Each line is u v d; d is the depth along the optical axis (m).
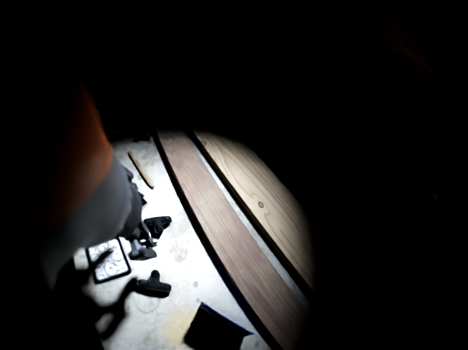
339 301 0.349
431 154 1.490
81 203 0.082
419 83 2.129
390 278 0.382
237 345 0.274
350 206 1.898
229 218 0.466
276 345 0.280
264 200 0.528
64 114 0.060
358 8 2.476
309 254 0.434
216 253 0.399
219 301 0.339
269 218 0.489
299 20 3.769
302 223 0.497
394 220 1.883
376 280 0.426
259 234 0.473
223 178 0.573
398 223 0.460
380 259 1.459
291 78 4.068
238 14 1.657
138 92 2.696
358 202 1.970
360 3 2.369
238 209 0.514
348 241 1.569
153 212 0.450
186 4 1.936
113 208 0.136
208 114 0.779
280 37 4.053
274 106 3.181
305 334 0.289
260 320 0.308
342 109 3.355
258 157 0.650
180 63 1.765
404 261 0.347
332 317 0.324
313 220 0.511
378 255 1.491
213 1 1.644
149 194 0.483
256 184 0.563
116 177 0.140
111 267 0.321
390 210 0.892
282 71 4.069
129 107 0.752
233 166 0.595
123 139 0.605
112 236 0.155
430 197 0.360
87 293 0.261
